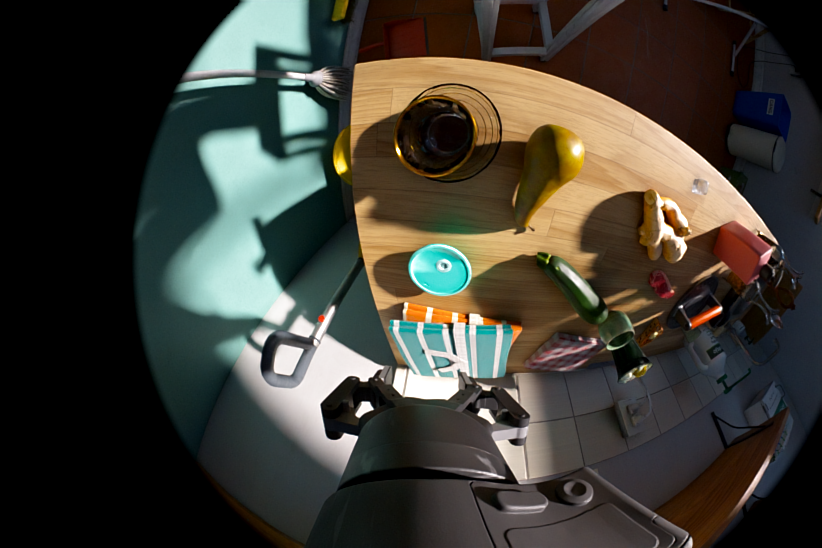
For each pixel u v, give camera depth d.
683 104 0.736
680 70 0.595
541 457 0.341
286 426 0.239
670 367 0.565
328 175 0.782
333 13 0.265
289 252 0.595
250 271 0.385
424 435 0.056
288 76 0.276
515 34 0.617
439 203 0.250
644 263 0.326
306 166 0.603
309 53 0.325
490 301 0.354
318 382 0.374
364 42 0.545
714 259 0.337
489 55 0.606
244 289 0.356
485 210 0.259
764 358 0.533
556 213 0.265
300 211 0.633
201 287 0.182
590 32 0.574
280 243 0.535
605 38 0.583
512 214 0.264
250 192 0.344
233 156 0.235
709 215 0.265
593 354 0.469
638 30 0.503
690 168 0.216
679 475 0.229
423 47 0.630
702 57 0.473
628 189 0.244
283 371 0.347
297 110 0.430
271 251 0.488
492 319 0.376
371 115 0.176
